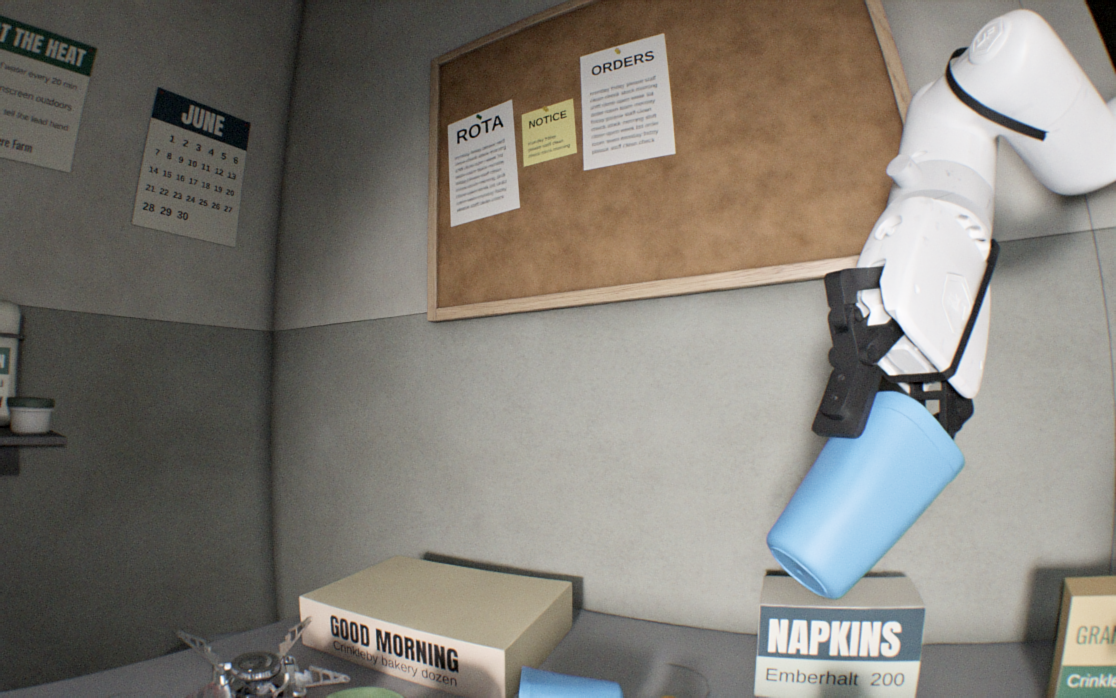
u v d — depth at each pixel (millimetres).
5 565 708
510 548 830
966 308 258
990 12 504
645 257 749
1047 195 463
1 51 773
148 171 1049
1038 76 224
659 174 751
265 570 1171
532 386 847
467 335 934
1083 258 432
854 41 602
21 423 609
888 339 252
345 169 1197
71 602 793
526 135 894
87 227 932
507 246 889
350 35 1274
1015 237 485
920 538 508
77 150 918
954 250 263
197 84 1161
